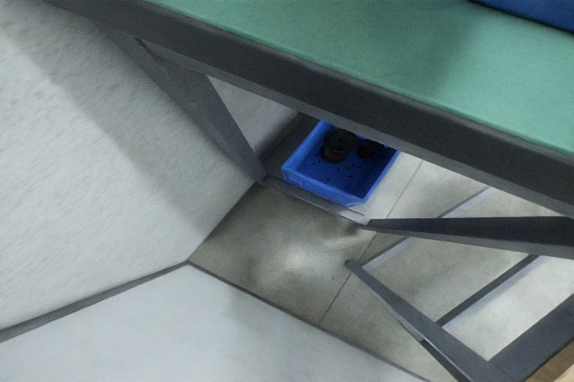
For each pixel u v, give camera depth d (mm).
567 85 72
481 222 277
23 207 223
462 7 82
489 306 787
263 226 853
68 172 238
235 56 89
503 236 236
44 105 185
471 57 75
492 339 756
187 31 87
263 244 833
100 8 98
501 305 789
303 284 795
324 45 75
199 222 665
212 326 504
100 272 405
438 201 899
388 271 815
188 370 365
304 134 766
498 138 71
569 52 77
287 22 78
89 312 392
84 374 291
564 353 202
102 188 289
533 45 77
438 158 138
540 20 80
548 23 79
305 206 881
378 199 896
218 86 350
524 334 238
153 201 401
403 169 938
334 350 641
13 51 153
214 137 366
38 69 169
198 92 238
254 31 76
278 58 79
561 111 69
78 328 352
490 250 846
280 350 528
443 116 72
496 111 69
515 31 79
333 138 613
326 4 81
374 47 75
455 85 71
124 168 298
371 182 578
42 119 190
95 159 255
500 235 240
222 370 396
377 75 72
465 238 293
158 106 280
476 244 299
